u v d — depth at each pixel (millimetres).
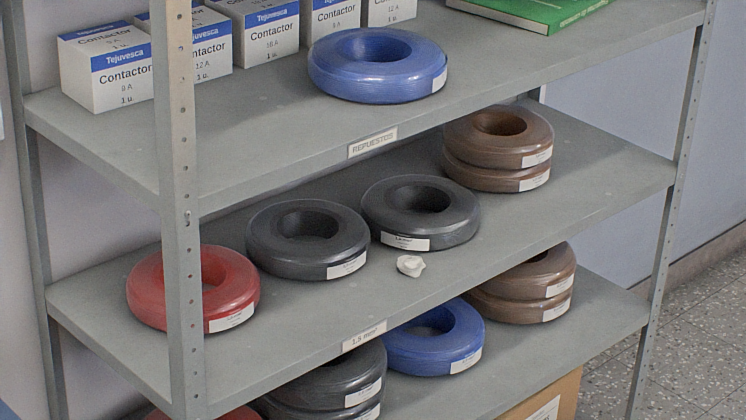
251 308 1895
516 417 2568
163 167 1512
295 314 1924
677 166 2389
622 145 2483
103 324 1881
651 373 3206
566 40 2057
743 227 3730
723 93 3305
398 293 1986
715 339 3350
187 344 1638
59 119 1728
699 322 3418
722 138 3408
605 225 3147
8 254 1898
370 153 2396
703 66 2297
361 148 1720
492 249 2115
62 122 1720
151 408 2237
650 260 3403
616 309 2573
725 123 3384
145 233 2078
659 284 2541
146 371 1784
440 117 1816
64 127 1706
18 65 1729
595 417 3042
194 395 1689
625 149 2468
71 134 1688
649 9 2207
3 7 1702
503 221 2199
